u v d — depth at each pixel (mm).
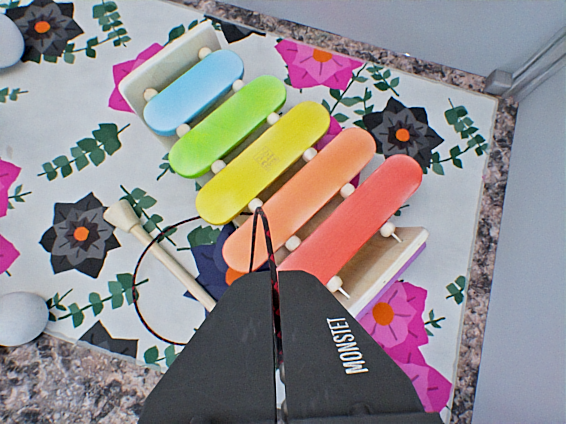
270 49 384
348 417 79
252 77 375
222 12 394
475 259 339
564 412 220
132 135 353
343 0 349
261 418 86
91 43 376
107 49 375
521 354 270
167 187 341
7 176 337
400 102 376
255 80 307
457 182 357
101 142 349
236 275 324
